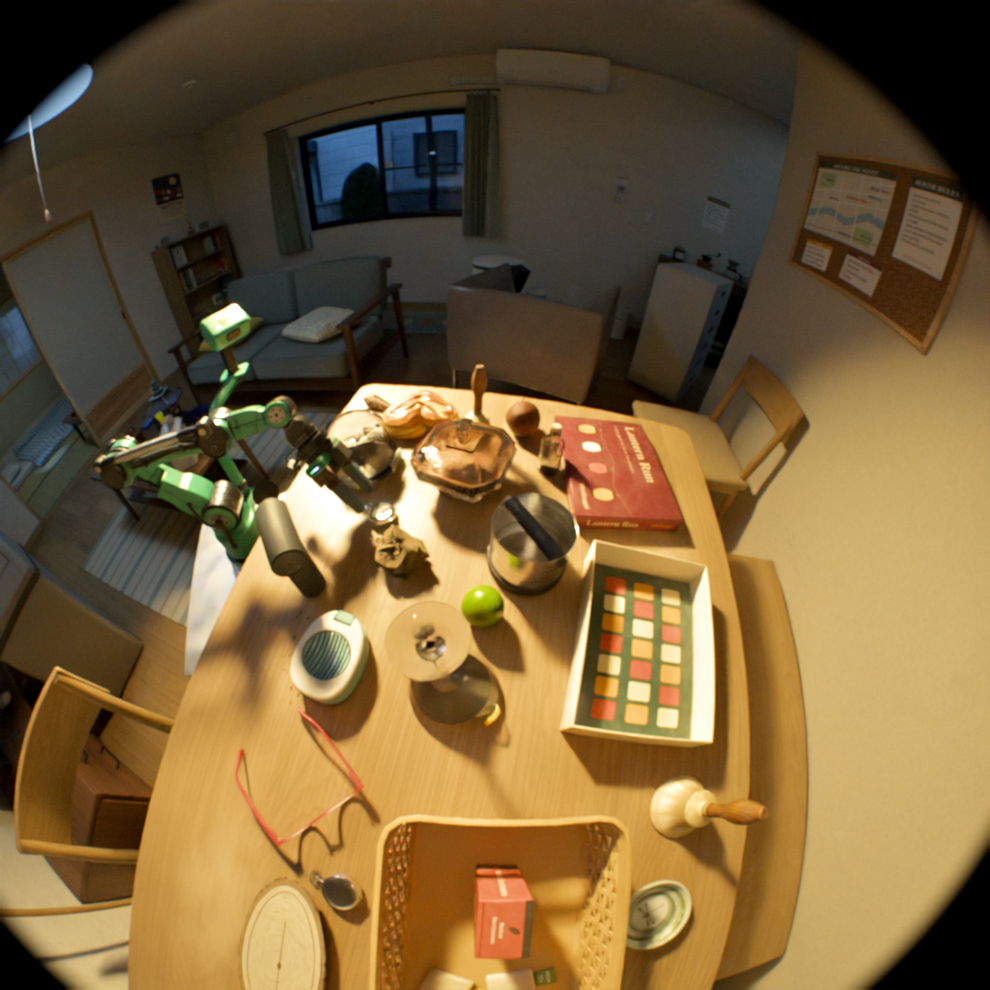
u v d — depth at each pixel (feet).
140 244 5.033
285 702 1.254
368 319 6.127
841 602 1.896
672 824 0.890
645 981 0.495
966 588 0.666
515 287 6.269
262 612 1.494
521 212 7.067
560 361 4.490
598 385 7.025
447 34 2.288
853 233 1.142
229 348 1.933
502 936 0.522
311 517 1.835
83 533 4.623
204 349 5.668
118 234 4.156
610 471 1.900
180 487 1.468
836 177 0.950
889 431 1.413
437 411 2.193
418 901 0.804
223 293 9.009
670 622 1.446
